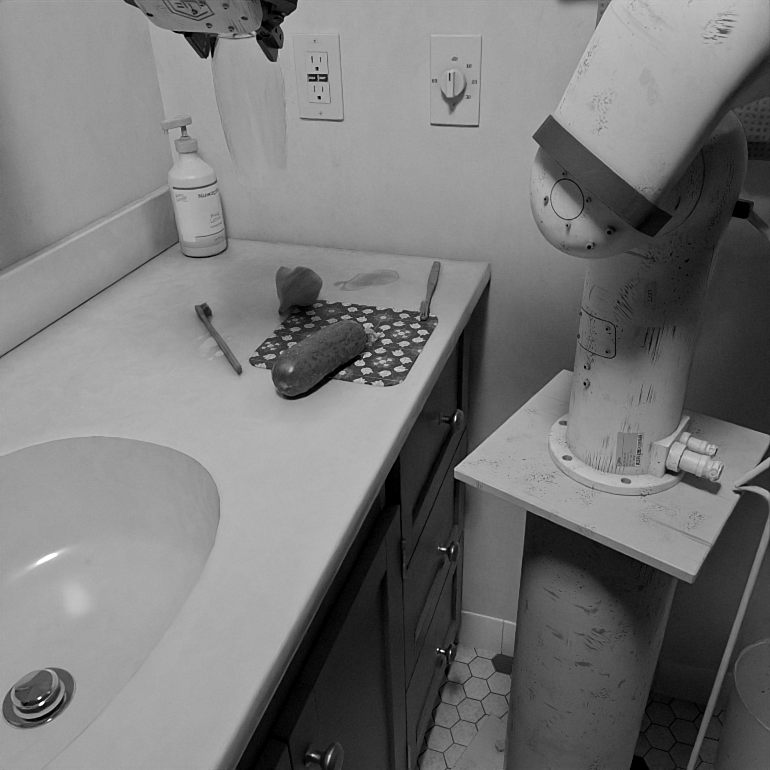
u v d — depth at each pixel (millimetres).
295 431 739
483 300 1146
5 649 690
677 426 635
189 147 1073
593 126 443
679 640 1377
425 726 1291
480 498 1355
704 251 540
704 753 1350
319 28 1014
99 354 889
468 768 1328
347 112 1062
